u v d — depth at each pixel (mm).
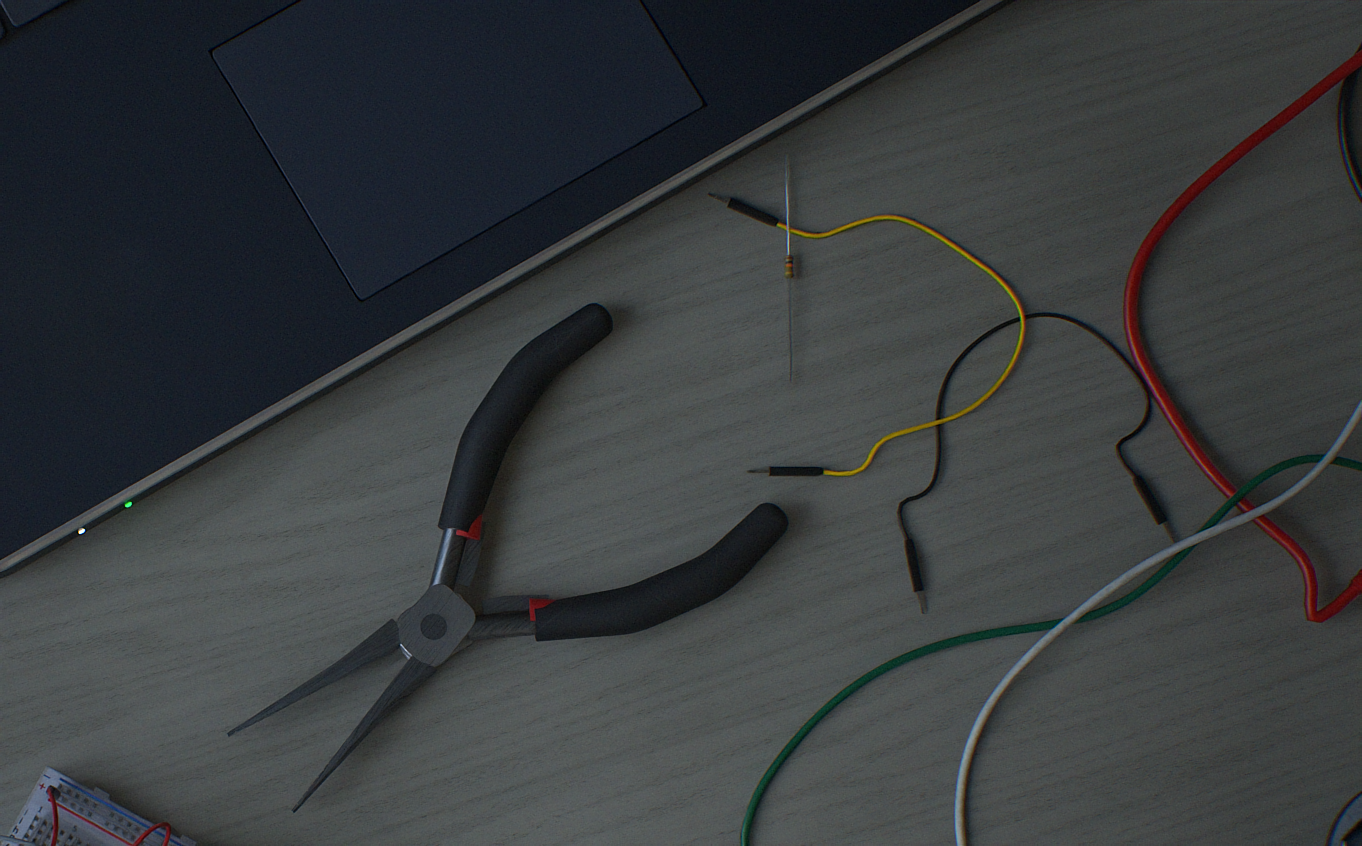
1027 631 854
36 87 857
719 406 864
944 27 861
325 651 855
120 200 853
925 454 863
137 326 848
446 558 849
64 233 852
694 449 862
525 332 867
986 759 852
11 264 850
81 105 856
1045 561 859
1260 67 878
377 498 860
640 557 858
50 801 839
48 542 841
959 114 875
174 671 854
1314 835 849
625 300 868
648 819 849
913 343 867
